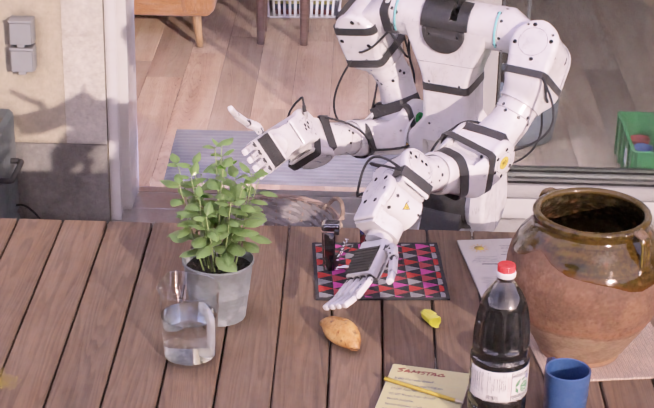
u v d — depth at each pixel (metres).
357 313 3.225
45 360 3.028
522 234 2.989
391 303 3.267
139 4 6.872
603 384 2.988
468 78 3.639
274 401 2.912
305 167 3.691
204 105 6.353
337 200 5.092
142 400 2.905
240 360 3.044
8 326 3.145
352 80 6.652
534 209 2.978
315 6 7.419
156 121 6.187
